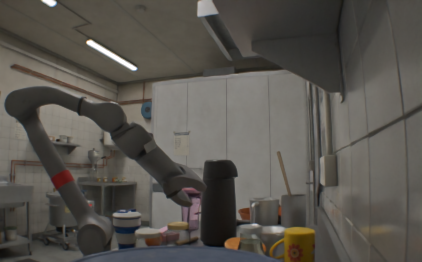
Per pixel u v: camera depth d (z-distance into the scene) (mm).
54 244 3592
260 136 3296
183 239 1032
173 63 4864
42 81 4025
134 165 5584
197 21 3435
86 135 4983
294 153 3153
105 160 5480
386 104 285
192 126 3572
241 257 299
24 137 3679
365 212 391
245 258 295
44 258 2948
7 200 2750
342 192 630
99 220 594
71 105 614
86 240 542
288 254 707
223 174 955
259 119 3325
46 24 3298
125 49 4234
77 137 4761
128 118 5772
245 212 1745
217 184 949
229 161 980
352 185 503
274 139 3242
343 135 605
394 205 260
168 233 1030
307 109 3033
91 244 540
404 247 222
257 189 3227
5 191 2737
